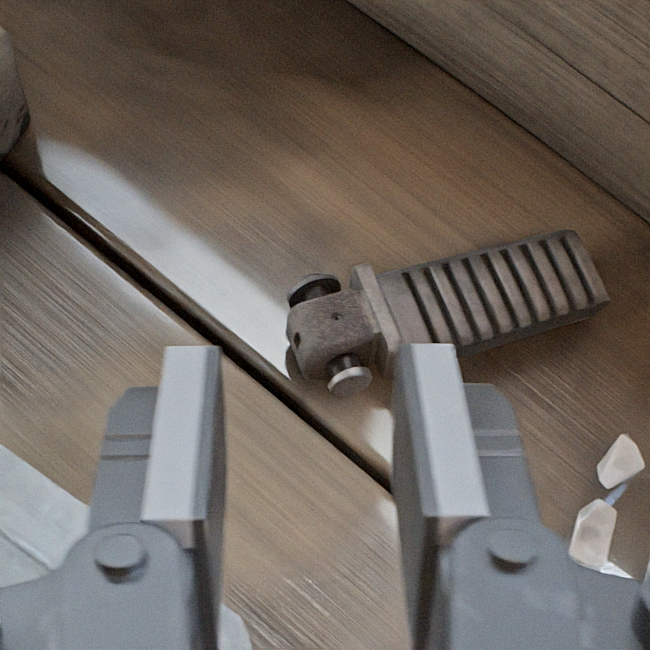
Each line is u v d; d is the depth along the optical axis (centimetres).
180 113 38.2
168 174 37.5
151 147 37.8
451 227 37.8
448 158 38.5
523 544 10.9
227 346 36.4
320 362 34.3
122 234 36.8
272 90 38.7
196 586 12.1
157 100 38.3
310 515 34.7
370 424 35.7
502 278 34.7
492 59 37.0
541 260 35.0
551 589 10.7
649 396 36.6
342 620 33.9
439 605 11.8
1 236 36.5
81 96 38.2
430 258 37.4
